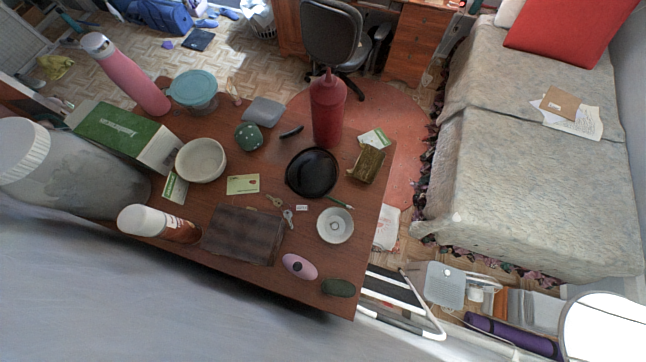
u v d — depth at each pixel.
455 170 1.443
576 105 1.554
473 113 1.547
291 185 0.575
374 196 0.583
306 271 0.447
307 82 2.288
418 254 1.707
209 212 0.572
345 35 1.512
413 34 1.814
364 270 0.519
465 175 1.386
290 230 0.554
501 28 1.848
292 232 0.552
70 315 0.198
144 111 0.686
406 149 2.021
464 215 1.298
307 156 0.578
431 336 0.848
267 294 0.606
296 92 2.273
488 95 1.578
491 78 1.654
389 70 2.177
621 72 1.702
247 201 0.581
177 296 0.342
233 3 2.662
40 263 0.284
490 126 1.507
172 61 2.442
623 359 0.412
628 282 1.269
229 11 2.626
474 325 1.446
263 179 0.603
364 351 0.405
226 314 0.341
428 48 1.874
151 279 0.379
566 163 1.404
